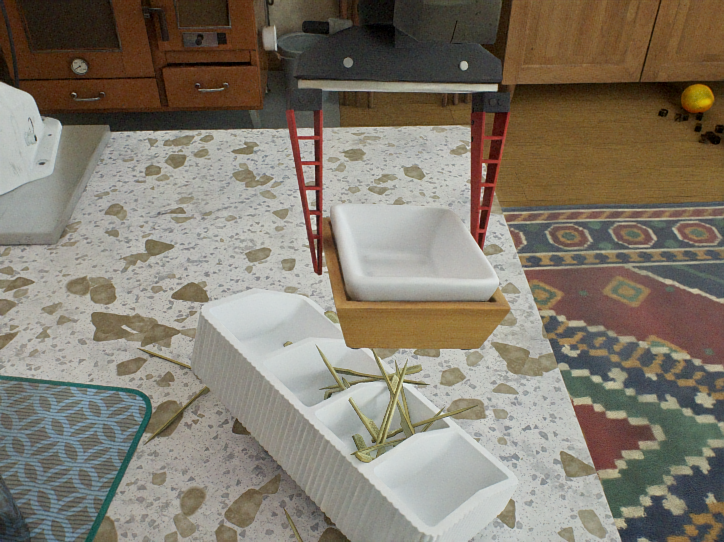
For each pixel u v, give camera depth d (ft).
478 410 2.066
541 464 1.918
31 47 7.738
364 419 1.709
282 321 2.122
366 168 3.163
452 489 1.772
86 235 2.746
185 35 7.742
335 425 1.757
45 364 2.201
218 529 1.760
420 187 3.039
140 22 7.645
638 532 4.608
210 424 2.019
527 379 2.163
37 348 2.257
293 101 1.317
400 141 3.365
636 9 8.890
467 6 1.093
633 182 8.096
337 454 1.560
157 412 2.053
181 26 7.711
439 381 2.155
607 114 9.477
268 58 9.420
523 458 1.933
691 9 8.908
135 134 3.406
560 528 1.767
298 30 10.237
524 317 2.386
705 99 9.179
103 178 3.082
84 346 2.265
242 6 7.602
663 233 7.276
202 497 1.831
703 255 6.983
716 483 4.907
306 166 3.174
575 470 1.903
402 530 1.466
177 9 7.595
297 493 1.842
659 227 7.360
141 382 2.145
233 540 1.737
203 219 2.837
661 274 6.743
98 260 2.621
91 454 1.925
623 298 6.457
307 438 1.622
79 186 2.946
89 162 3.079
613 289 6.560
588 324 6.180
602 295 6.491
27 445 1.947
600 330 6.119
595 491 1.852
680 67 9.389
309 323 2.105
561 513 1.801
